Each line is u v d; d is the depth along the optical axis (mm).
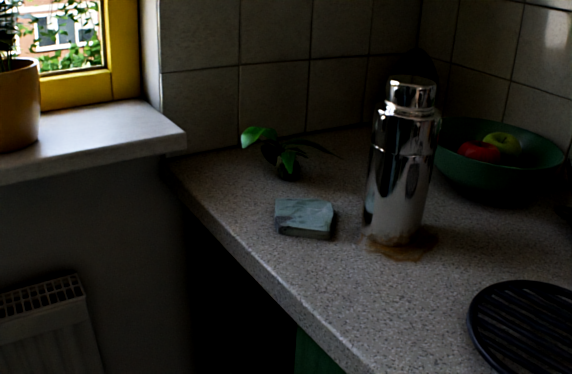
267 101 890
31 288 733
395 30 996
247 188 740
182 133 691
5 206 694
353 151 903
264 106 891
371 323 479
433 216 690
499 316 466
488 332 470
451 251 607
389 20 975
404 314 493
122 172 791
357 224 658
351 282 540
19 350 693
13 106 569
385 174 568
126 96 831
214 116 840
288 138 947
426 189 585
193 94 800
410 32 1023
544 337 462
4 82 549
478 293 500
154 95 795
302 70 906
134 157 661
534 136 802
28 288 728
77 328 741
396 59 1032
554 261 593
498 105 910
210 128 845
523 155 811
